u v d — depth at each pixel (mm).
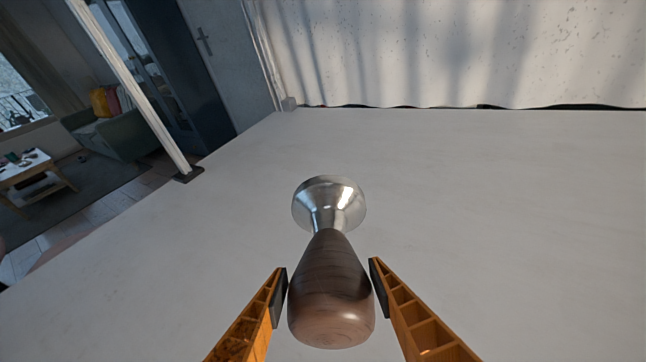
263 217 421
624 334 200
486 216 319
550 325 216
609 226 272
